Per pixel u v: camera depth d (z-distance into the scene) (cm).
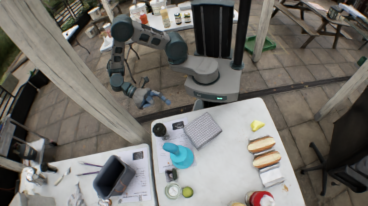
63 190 59.1
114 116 55.6
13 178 98.7
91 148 147.8
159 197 63.7
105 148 148.8
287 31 277.2
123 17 41.5
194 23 67.0
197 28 69.0
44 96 197.0
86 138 154.4
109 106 52.4
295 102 180.9
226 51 79.7
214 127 75.7
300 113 172.6
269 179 67.6
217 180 68.5
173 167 71.3
